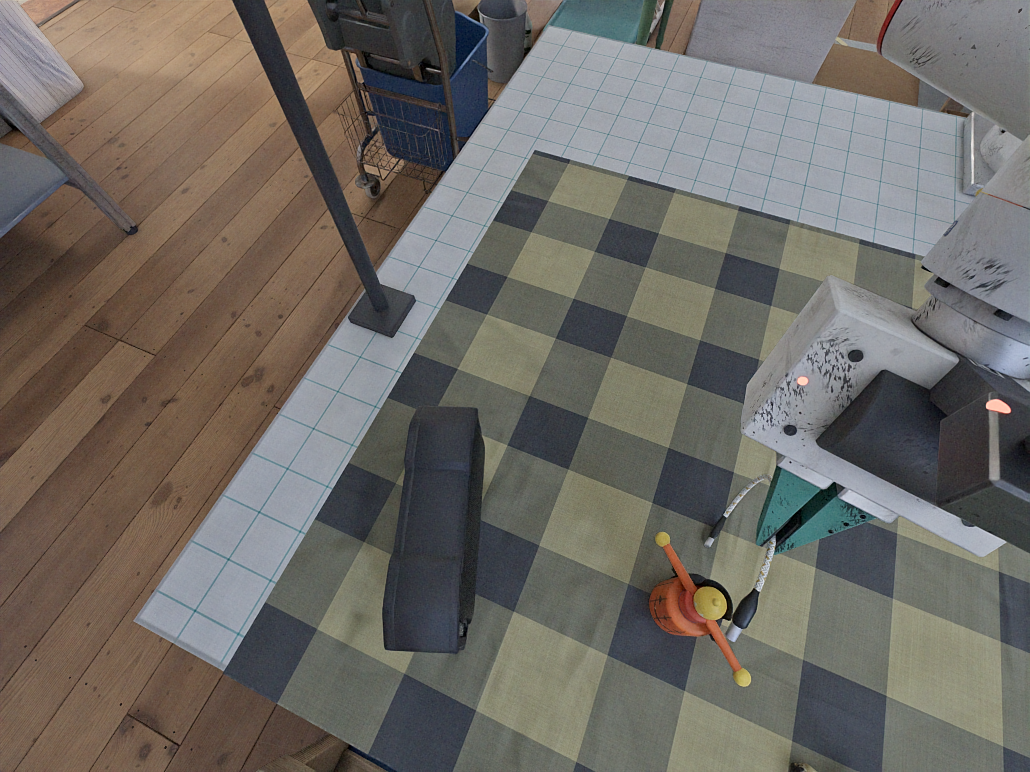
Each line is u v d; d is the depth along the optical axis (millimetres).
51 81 1877
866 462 227
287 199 1688
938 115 732
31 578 1135
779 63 1803
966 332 209
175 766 972
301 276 1534
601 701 398
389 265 609
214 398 1343
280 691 403
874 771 376
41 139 1304
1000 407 160
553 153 701
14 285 1528
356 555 452
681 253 613
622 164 689
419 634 342
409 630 341
